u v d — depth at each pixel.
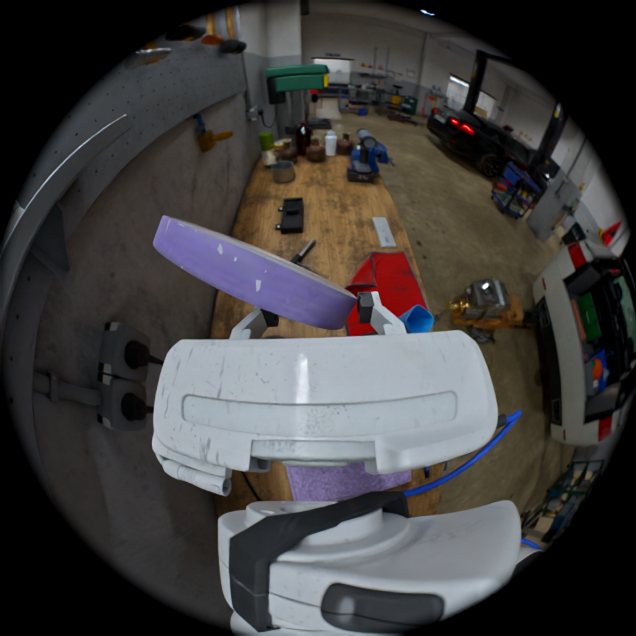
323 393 0.093
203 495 0.327
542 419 1.046
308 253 0.616
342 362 0.103
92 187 0.089
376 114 3.888
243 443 0.078
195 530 0.224
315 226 0.658
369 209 0.693
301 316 0.117
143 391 0.210
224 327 0.534
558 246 2.106
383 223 0.656
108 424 0.133
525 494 0.707
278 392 0.095
